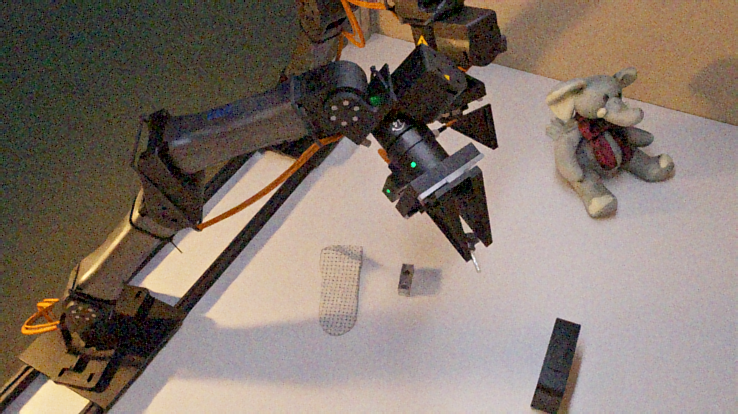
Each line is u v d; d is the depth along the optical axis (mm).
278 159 1335
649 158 1245
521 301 1073
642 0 1280
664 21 1287
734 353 994
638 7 1293
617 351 1003
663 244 1147
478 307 1067
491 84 1490
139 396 976
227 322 1063
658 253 1133
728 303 1057
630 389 959
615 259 1127
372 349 1019
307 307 1078
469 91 889
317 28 1026
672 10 1265
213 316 1072
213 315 1073
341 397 964
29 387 992
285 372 996
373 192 1260
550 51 1454
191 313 1077
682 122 1375
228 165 1299
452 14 831
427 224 1198
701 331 1023
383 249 1160
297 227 1203
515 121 1395
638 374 975
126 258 854
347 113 701
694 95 1362
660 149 1319
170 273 1137
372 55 1587
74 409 965
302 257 1153
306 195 1260
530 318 1049
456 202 781
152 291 1111
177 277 1131
